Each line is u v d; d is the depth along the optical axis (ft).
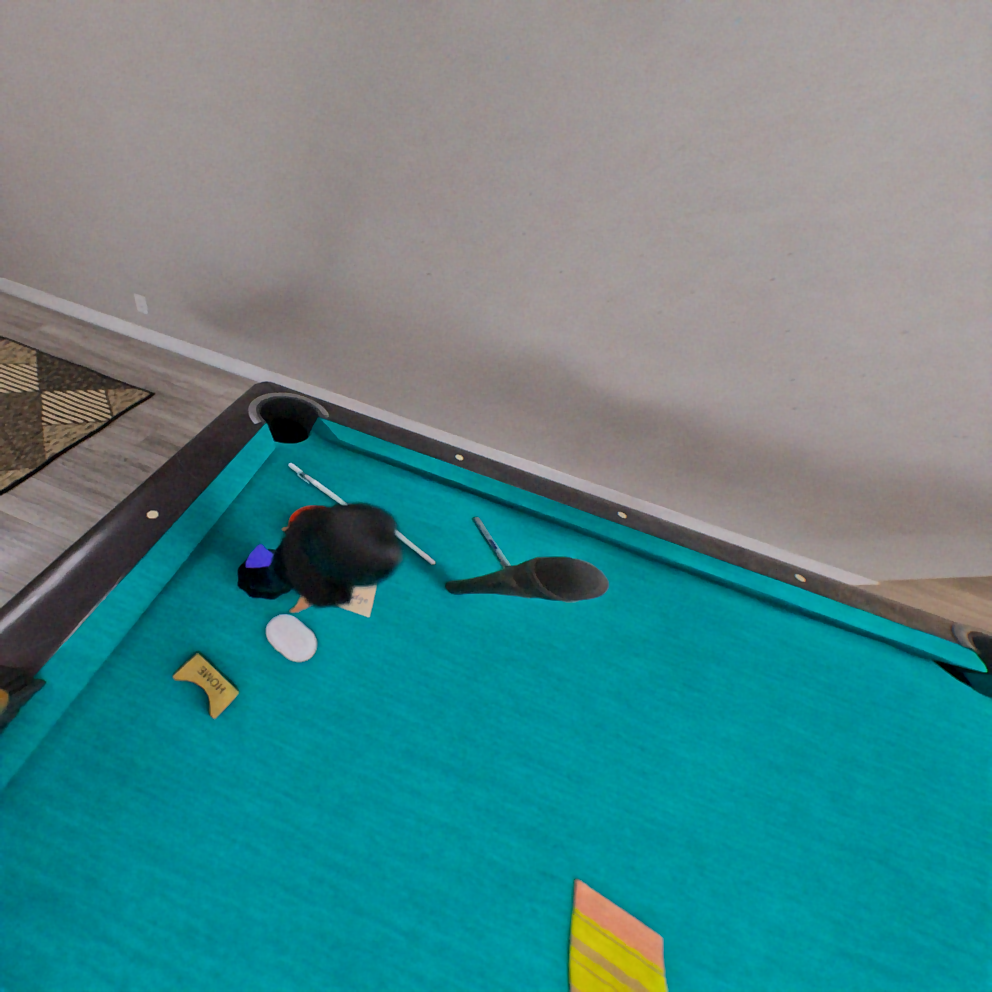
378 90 2.545
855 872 0.971
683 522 5.107
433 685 1.103
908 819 1.091
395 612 1.249
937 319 2.506
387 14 2.244
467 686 1.120
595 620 1.382
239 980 0.671
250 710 0.969
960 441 3.076
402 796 0.903
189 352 5.924
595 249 2.864
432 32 2.240
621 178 2.480
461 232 3.099
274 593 1.152
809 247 2.436
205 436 1.541
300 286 4.134
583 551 1.631
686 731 1.151
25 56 3.162
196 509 1.256
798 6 1.766
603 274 2.986
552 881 0.846
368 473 1.726
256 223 3.689
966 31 1.675
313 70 2.578
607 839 0.920
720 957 0.810
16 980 0.628
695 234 2.583
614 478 4.913
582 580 0.864
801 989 0.799
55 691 0.829
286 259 3.910
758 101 2.031
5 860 0.717
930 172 2.024
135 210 4.071
